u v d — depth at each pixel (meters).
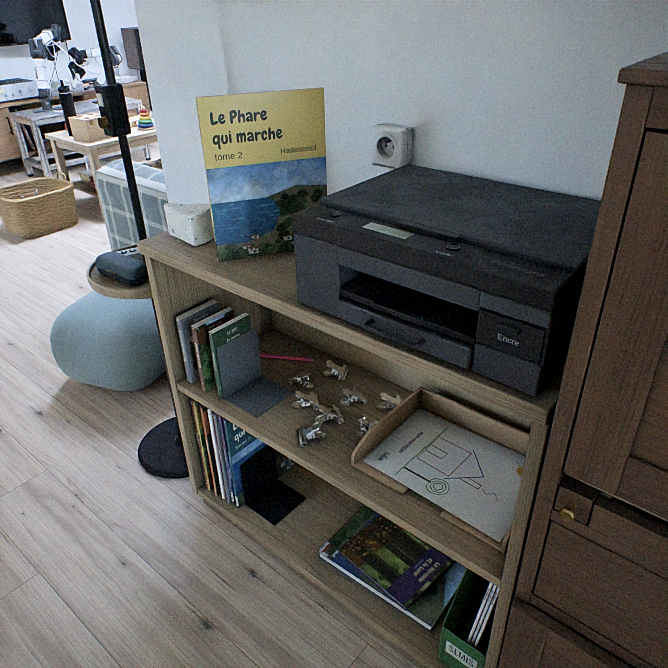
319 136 1.082
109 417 2.007
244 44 1.307
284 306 0.997
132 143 3.631
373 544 1.403
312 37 1.180
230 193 1.084
